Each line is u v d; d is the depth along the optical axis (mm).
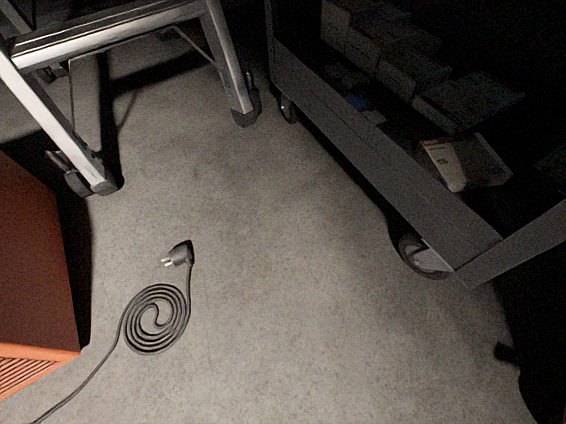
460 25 585
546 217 244
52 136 505
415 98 457
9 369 359
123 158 713
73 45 470
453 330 458
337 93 446
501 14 1059
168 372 442
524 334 451
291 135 735
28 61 450
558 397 404
